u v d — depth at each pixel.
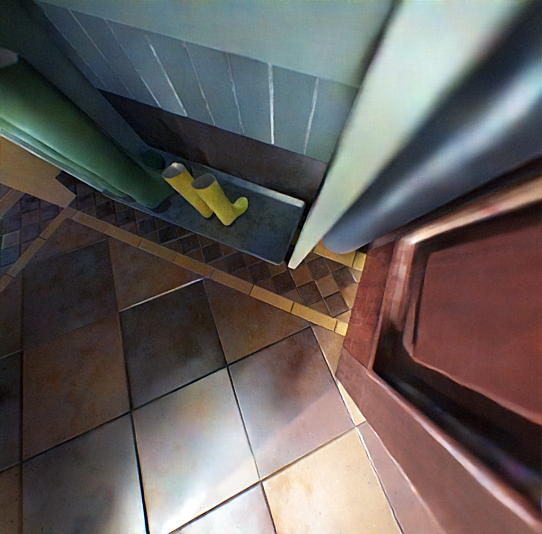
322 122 0.276
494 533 0.107
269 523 0.307
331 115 0.261
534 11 0.081
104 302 0.415
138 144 0.529
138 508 0.311
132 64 0.313
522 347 0.126
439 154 0.141
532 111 0.098
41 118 0.225
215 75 0.273
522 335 0.129
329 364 0.381
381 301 0.309
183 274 0.437
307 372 0.376
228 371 0.377
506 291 0.147
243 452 0.336
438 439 0.150
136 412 0.352
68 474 0.324
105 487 0.319
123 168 0.337
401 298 0.275
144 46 0.274
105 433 0.342
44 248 0.454
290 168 0.399
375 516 0.311
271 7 0.170
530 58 0.087
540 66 0.087
